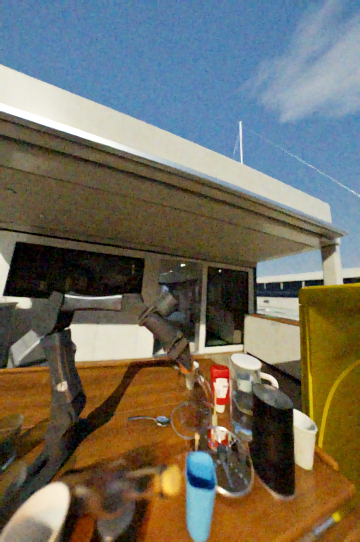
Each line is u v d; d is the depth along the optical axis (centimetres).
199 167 136.1
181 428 44.6
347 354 61.4
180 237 212.0
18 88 94.3
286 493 29.2
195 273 463.7
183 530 24.4
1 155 91.0
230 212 140.2
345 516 28.4
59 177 108.3
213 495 23.7
